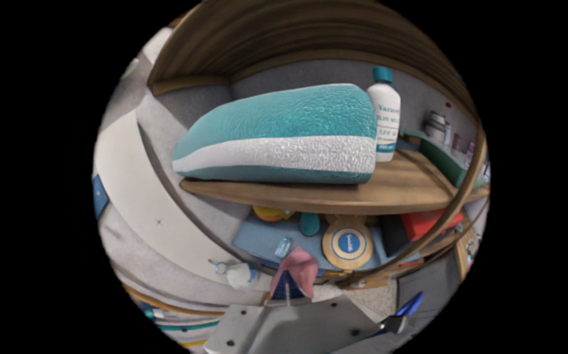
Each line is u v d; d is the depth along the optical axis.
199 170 0.155
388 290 0.473
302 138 0.087
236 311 0.054
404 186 0.105
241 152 0.104
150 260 0.081
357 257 0.291
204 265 0.233
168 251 0.133
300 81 0.317
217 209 0.386
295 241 0.426
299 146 0.091
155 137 0.137
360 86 0.268
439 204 0.064
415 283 0.246
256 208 0.506
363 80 0.248
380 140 0.138
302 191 0.134
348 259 0.295
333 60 0.233
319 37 0.133
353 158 0.083
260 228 0.498
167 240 0.141
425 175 0.107
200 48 0.072
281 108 0.091
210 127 0.108
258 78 0.331
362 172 0.088
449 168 0.068
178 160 0.166
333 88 0.081
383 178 0.126
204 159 0.127
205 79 0.218
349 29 0.071
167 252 0.129
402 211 0.093
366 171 0.086
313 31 0.107
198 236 0.243
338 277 0.531
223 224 0.410
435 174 0.099
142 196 0.095
